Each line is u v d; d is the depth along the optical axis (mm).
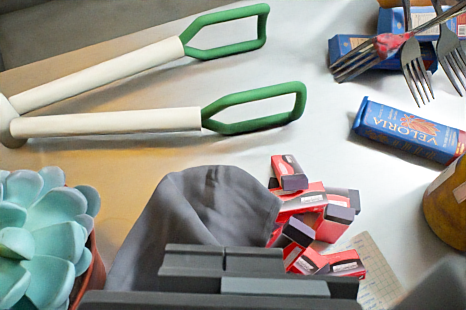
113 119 358
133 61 391
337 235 328
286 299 142
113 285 314
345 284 154
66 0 1695
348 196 347
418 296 59
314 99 421
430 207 350
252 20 473
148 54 394
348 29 469
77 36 1602
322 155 390
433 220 348
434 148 373
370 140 399
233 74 435
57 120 357
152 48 397
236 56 447
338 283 153
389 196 371
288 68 440
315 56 449
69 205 249
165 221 326
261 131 402
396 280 335
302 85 357
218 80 431
